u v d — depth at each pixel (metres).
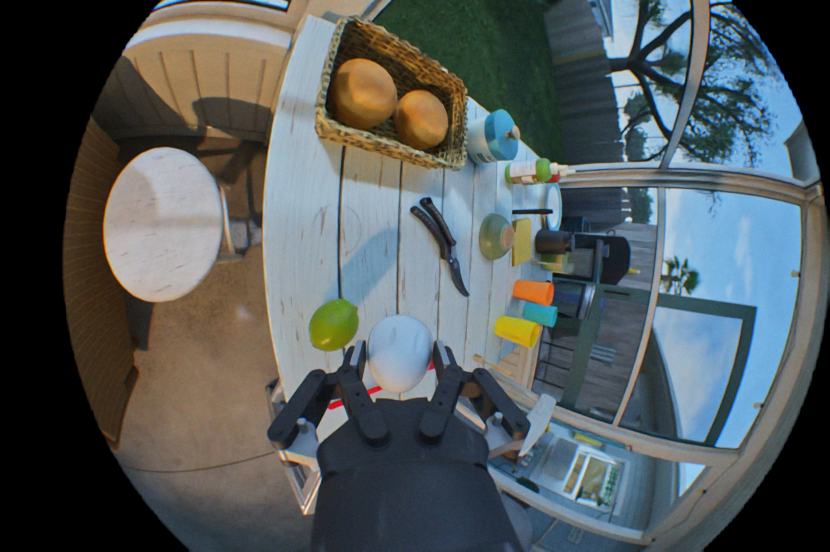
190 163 0.259
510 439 0.095
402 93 0.311
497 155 0.419
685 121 0.374
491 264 0.571
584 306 0.759
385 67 0.271
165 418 0.349
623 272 1.669
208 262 0.317
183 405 0.438
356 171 0.284
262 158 0.672
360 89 0.213
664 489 1.130
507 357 1.457
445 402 0.107
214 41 0.152
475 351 0.562
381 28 0.197
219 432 0.539
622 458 2.100
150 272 0.216
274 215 0.214
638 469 1.794
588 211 2.403
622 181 0.934
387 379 0.152
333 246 0.274
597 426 1.003
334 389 0.121
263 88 0.369
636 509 1.191
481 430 2.329
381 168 0.312
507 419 0.102
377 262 0.327
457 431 0.094
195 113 0.347
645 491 1.390
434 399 0.109
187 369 0.483
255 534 0.464
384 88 0.233
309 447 0.076
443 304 0.448
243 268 0.673
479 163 0.469
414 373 0.159
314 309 0.261
